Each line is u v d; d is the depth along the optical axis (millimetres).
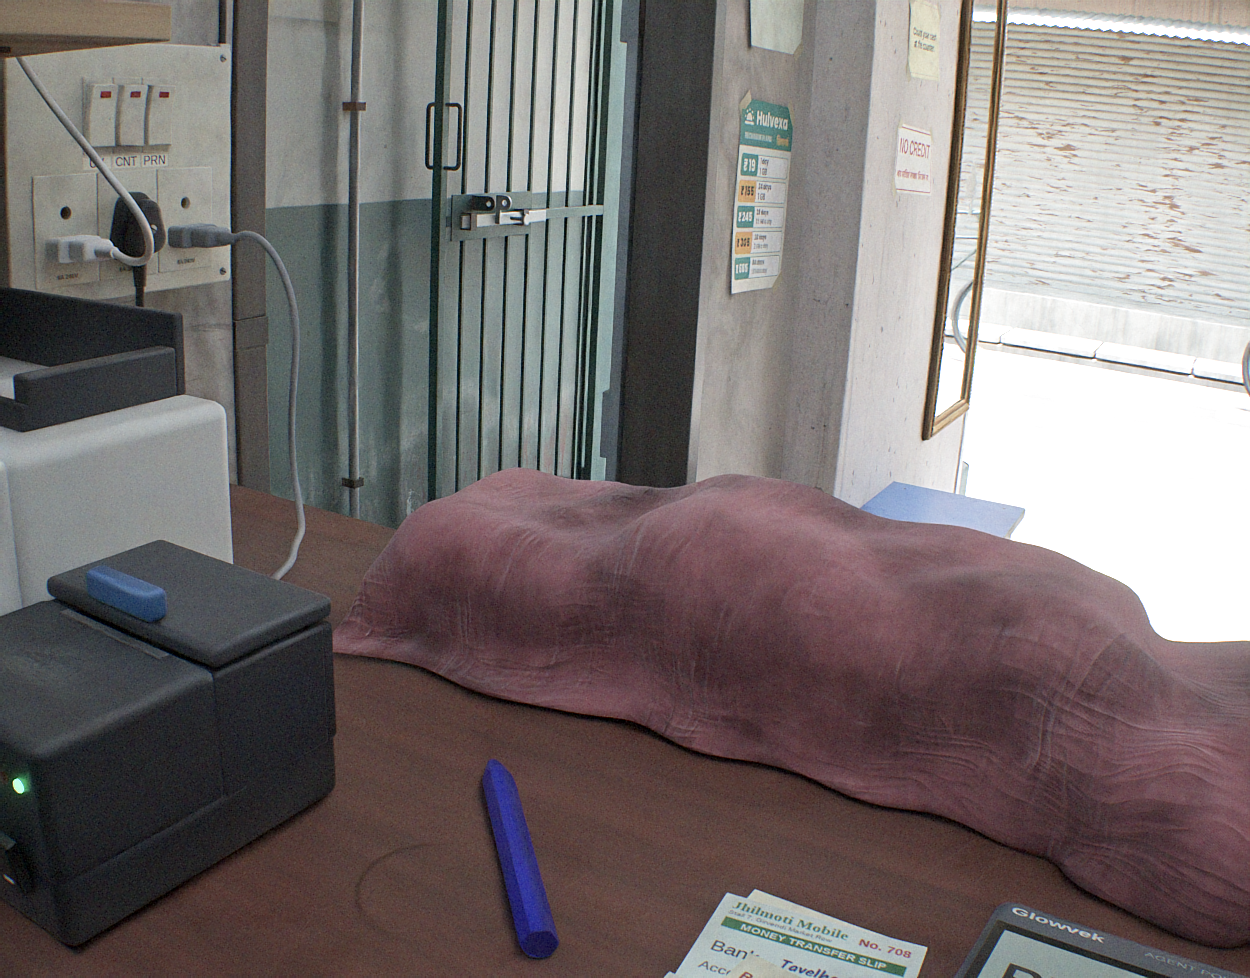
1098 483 5473
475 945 382
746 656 500
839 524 537
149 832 373
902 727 473
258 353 912
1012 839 443
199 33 795
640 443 1687
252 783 416
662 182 1574
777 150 1736
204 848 398
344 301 2429
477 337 2868
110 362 503
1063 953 334
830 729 492
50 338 588
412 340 2652
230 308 881
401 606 587
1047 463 5798
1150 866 396
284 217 2229
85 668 383
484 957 376
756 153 1671
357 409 2483
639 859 436
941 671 454
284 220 2230
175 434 512
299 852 426
